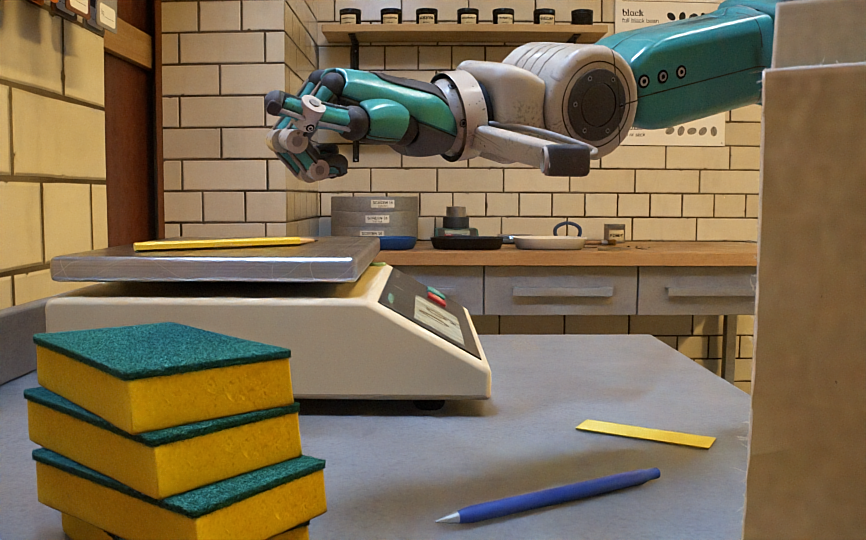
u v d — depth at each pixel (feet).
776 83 0.282
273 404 1.051
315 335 1.857
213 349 1.058
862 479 0.272
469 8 8.887
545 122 1.270
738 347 9.657
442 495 1.377
